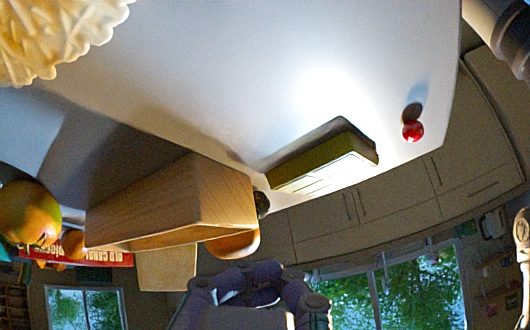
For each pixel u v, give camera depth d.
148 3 0.054
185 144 0.133
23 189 0.110
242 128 0.129
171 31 0.066
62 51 0.054
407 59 0.093
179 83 0.089
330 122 0.138
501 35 0.194
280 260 1.486
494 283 0.921
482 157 0.858
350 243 1.236
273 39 0.078
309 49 0.084
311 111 0.125
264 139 0.144
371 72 0.100
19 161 0.102
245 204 0.173
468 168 0.904
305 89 0.107
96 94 0.080
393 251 1.521
